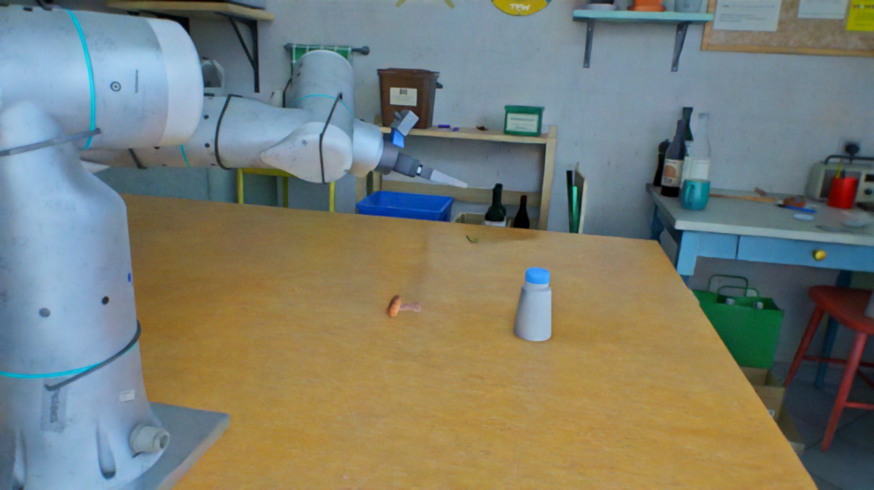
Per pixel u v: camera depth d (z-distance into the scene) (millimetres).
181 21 2539
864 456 1950
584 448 690
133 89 515
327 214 1730
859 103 2160
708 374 881
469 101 2430
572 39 2294
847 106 2170
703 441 715
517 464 656
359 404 758
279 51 2532
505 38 2341
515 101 2394
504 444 690
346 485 610
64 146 499
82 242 513
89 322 532
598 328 1026
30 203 483
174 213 1658
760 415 777
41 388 525
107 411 561
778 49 2153
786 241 1737
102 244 529
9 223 484
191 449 627
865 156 2199
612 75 2299
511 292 1177
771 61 2181
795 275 2354
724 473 657
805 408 2227
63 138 488
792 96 2196
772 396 2025
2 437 545
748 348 2298
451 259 1367
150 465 597
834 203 2040
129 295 574
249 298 1084
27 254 493
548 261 1387
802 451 1939
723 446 707
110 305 546
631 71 2282
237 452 653
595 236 1629
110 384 559
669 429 736
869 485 1807
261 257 1317
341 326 985
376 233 1554
